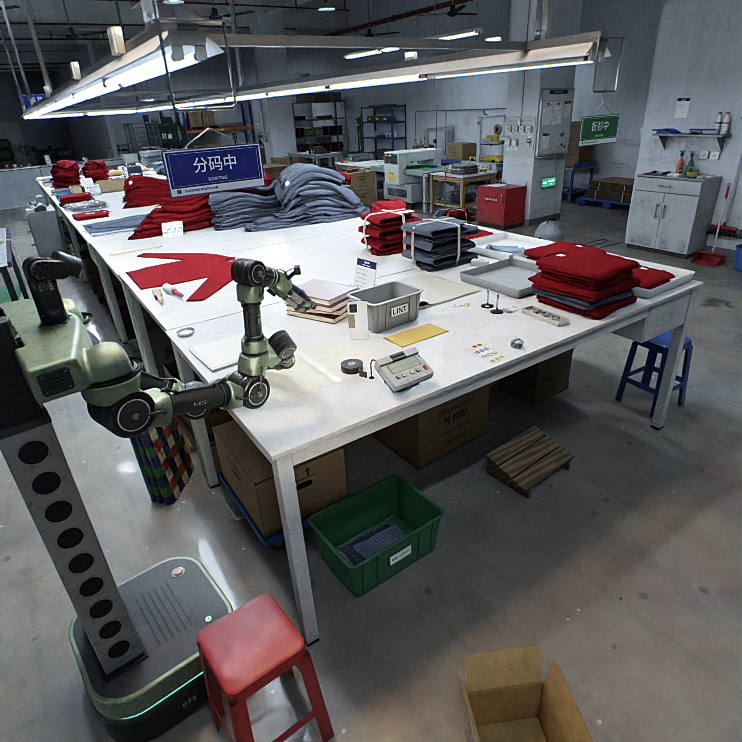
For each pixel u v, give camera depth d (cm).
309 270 316.1
